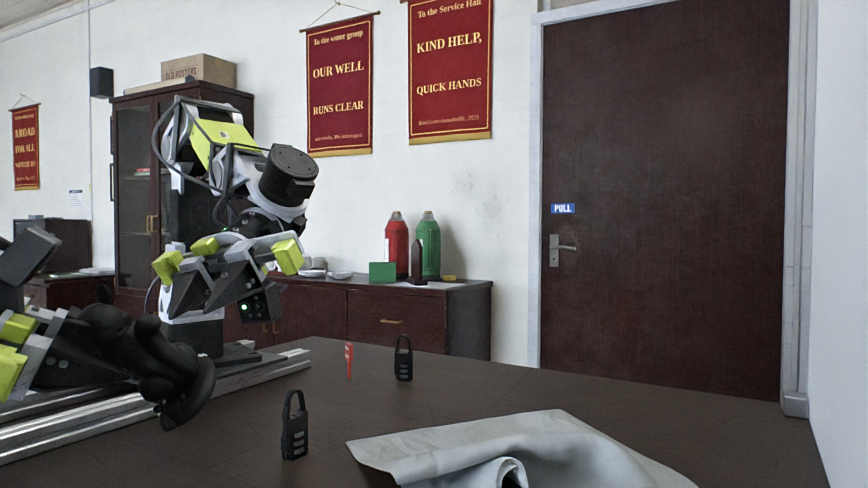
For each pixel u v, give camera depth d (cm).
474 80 265.7
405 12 286.1
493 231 263.9
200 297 54.3
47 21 469.6
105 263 436.7
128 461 56.7
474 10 264.4
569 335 246.5
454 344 231.4
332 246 315.8
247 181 60.8
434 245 261.4
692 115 218.6
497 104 261.1
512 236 259.0
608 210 236.3
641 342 230.8
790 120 72.6
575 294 244.6
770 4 204.2
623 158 232.5
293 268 53.5
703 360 219.0
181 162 77.8
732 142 211.7
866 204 38.8
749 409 73.8
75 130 454.3
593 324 240.9
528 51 252.5
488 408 73.7
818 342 62.8
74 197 457.4
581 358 244.0
